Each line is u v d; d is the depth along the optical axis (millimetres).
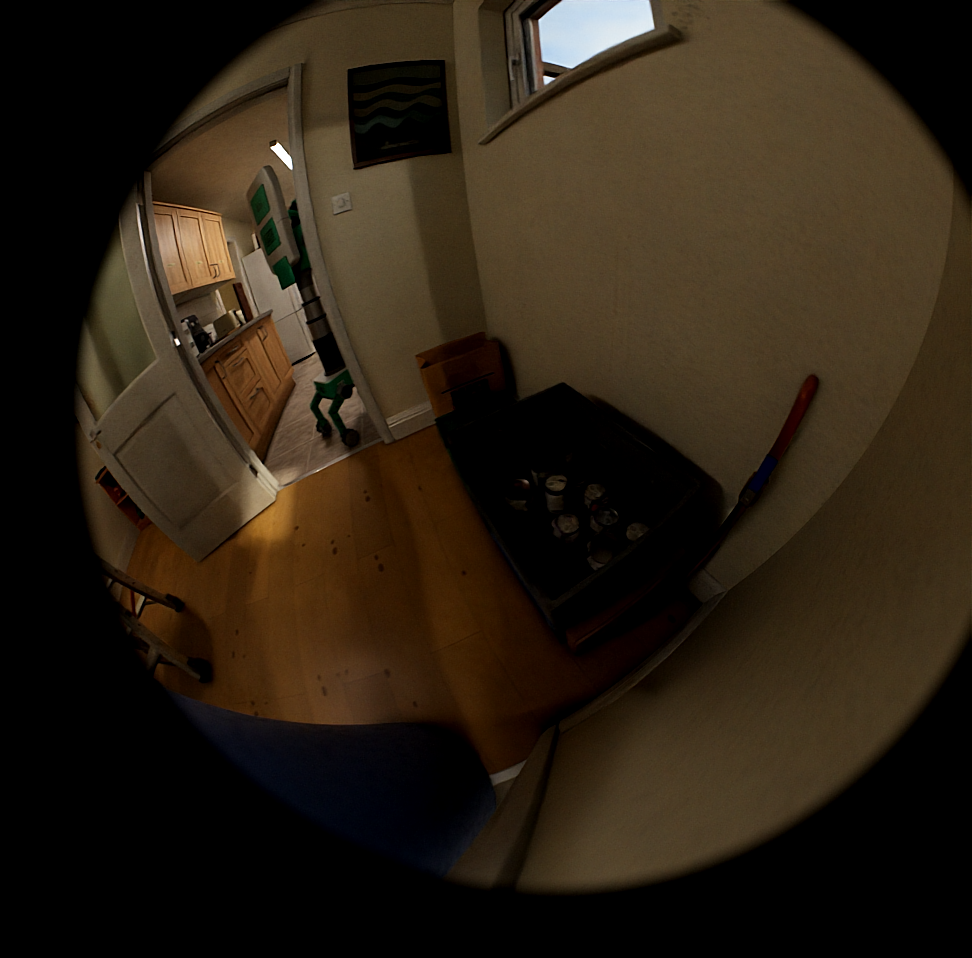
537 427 792
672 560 539
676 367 536
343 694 436
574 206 561
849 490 230
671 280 455
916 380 126
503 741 408
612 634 662
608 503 725
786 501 390
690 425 561
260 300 2141
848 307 208
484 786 262
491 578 837
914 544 57
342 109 453
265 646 460
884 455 163
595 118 365
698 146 265
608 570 359
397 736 286
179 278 572
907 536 68
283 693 345
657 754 115
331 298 903
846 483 256
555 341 913
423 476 1220
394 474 1234
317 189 621
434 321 1266
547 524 709
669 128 278
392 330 1163
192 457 599
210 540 692
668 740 129
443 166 868
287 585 706
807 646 103
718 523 571
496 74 509
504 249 943
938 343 83
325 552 867
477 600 773
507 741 408
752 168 224
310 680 433
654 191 381
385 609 718
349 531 965
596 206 509
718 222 321
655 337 553
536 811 82
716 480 542
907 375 153
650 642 624
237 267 1670
